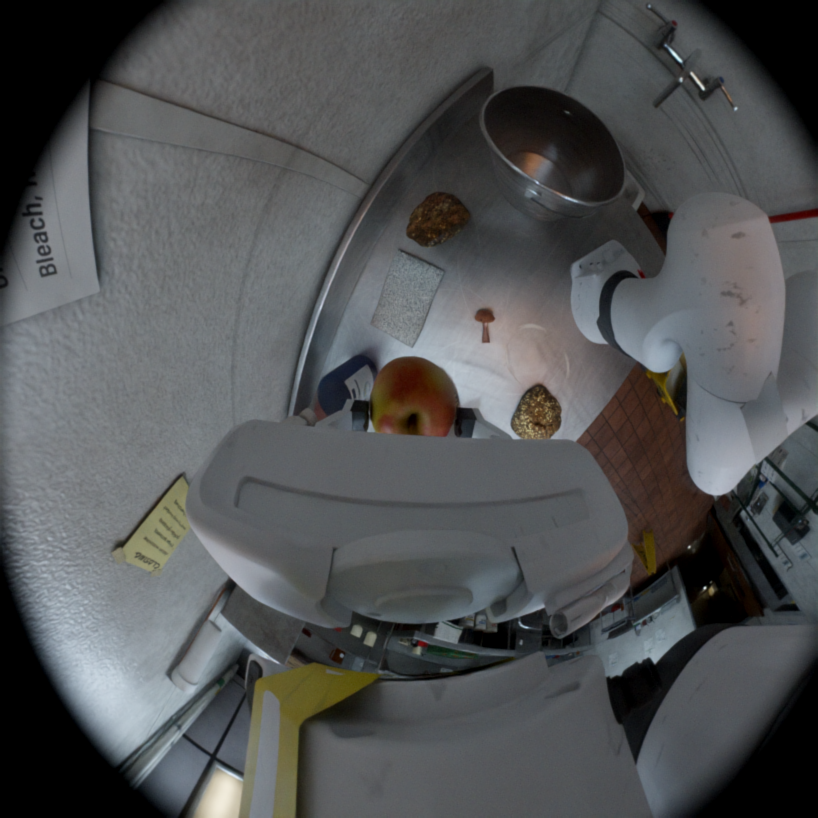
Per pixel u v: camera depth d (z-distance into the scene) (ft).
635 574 6.423
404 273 1.311
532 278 1.172
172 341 0.318
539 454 0.330
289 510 0.196
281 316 0.993
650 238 0.688
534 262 1.125
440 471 0.280
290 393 1.591
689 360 0.268
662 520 4.654
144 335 0.169
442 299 1.364
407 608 0.172
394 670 5.248
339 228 0.951
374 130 0.502
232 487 0.179
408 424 0.478
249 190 0.306
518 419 1.466
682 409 2.225
